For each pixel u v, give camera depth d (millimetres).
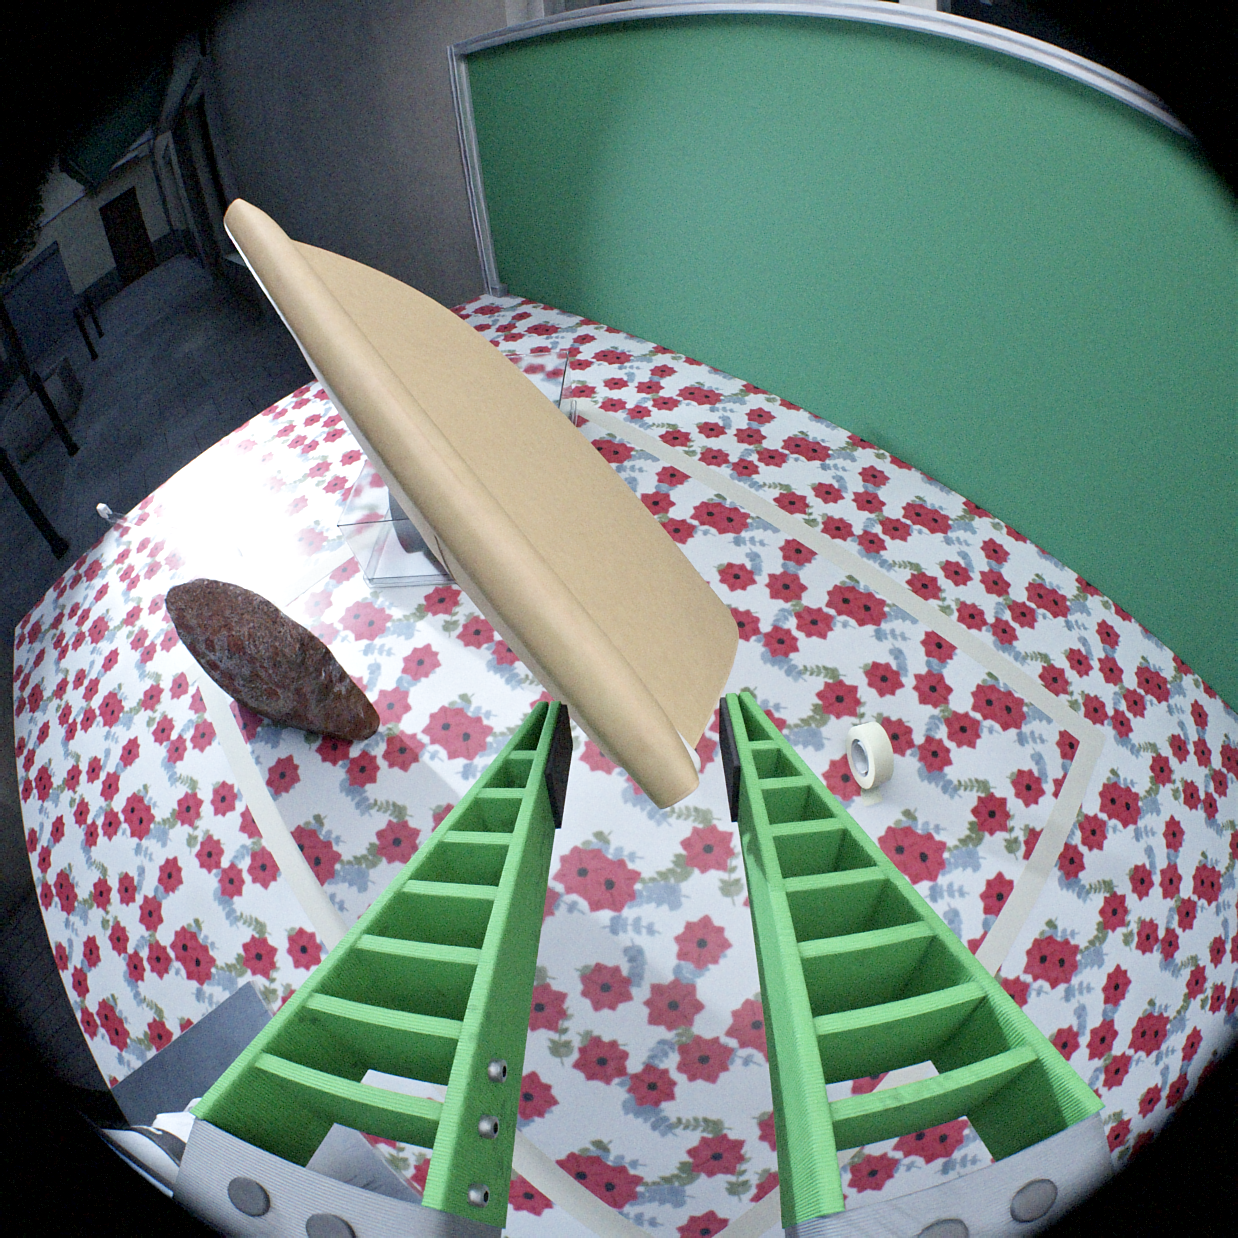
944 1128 277
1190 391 352
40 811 444
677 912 424
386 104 1059
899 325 608
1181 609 487
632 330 965
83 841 432
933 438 676
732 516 680
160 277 7351
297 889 431
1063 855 408
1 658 1244
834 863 67
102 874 411
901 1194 242
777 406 819
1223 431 337
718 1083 335
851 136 465
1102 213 317
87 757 501
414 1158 287
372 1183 257
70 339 6763
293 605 632
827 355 720
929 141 406
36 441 3256
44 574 2073
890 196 493
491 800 75
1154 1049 250
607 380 877
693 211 700
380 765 508
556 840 464
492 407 104
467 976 51
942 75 328
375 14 780
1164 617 516
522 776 85
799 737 510
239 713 544
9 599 1993
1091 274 376
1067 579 603
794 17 370
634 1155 298
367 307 90
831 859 67
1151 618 535
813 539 653
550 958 404
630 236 813
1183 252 265
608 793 488
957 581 608
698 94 541
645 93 585
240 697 470
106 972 340
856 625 579
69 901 380
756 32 416
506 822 77
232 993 354
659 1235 246
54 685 570
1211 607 444
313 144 1477
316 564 671
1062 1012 316
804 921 59
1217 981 262
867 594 603
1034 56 221
